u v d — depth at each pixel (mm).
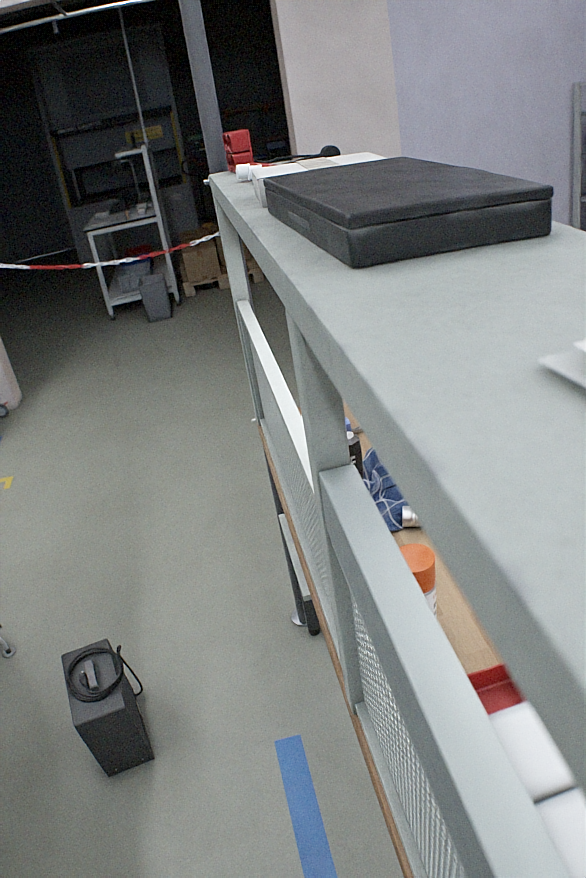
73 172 8091
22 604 2522
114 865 1529
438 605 1074
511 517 229
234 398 3938
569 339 357
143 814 1664
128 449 3561
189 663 2157
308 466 847
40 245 9403
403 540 1236
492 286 454
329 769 1735
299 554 1249
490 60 3804
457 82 3844
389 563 528
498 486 246
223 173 1383
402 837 706
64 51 6735
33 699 2075
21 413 4231
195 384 4207
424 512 288
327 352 439
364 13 3514
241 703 1983
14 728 1968
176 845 1573
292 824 1597
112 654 1823
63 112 7100
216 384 4159
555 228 588
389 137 3953
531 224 553
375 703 768
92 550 2791
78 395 4346
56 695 2084
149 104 7294
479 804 335
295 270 557
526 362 338
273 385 1080
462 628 1021
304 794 1674
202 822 1629
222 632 2269
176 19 8168
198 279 5954
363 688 861
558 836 313
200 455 3392
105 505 3095
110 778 1778
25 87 8167
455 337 380
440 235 536
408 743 588
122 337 5288
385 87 3780
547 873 292
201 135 7360
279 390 1060
